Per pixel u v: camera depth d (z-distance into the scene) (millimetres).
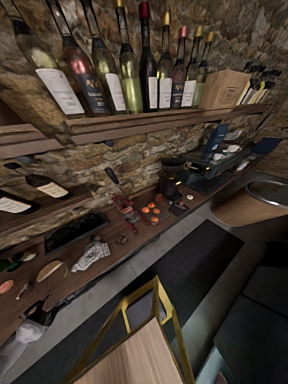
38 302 407
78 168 574
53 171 516
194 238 1438
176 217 866
